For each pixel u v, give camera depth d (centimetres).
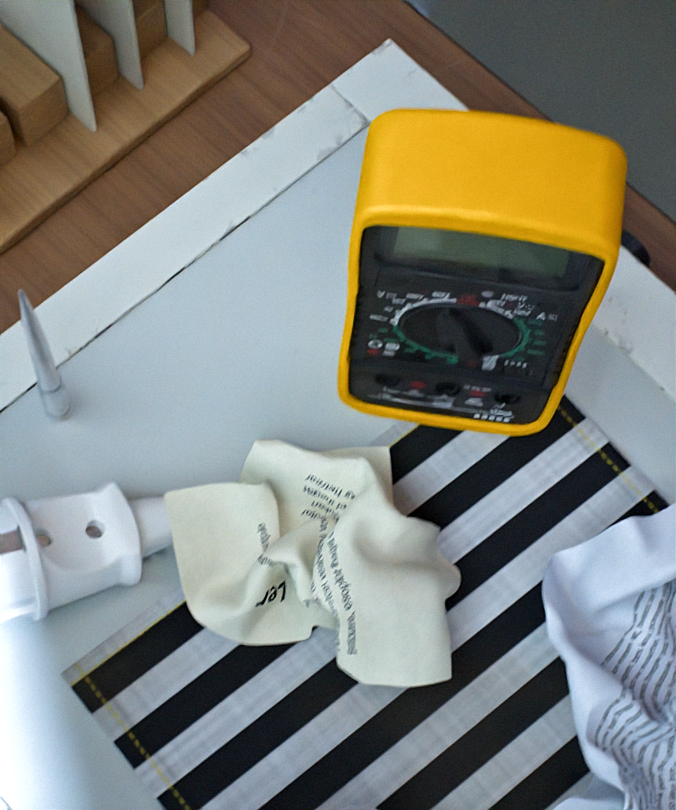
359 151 57.8
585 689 47.3
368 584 48.0
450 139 41.3
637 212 63.0
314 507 51.7
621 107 153.7
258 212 56.7
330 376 54.4
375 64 59.0
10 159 61.9
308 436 53.5
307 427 53.6
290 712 49.7
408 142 41.5
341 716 49.7
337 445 53.4
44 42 59.7
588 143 41.6
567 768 49.3
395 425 53.5
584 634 50.4
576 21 157.3
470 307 45.6
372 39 65.7
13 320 60.3
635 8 158.1
